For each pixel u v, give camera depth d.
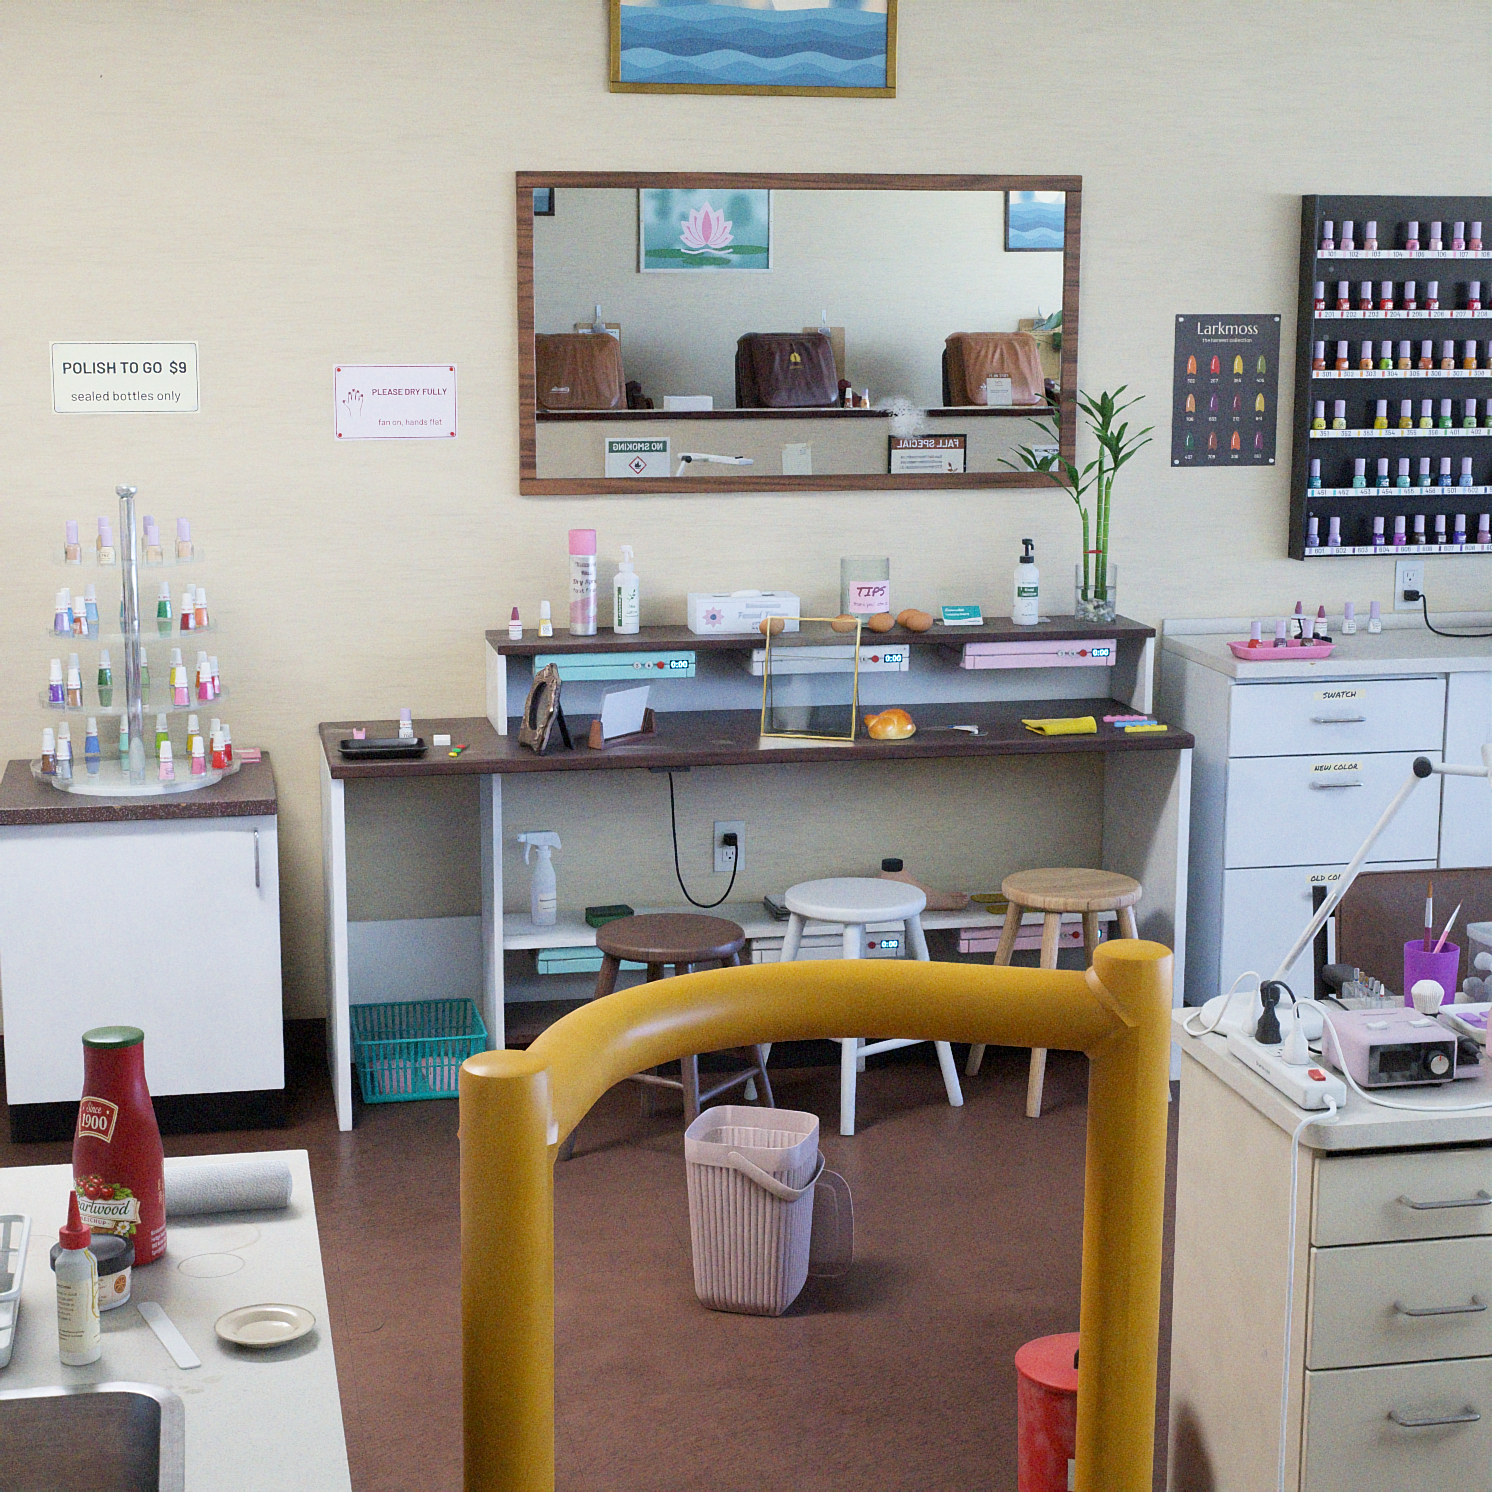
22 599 5.573
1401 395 6.093
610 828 5.911
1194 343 5.977
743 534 5.853
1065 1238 4.838
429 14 5.527
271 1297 2.322
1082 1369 2.731
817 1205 4.606
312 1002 5.847
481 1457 2.309
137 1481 2.130
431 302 5.631
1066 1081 5.755
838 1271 4.638
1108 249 5.902
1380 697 5.764
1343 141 5.965
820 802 5.997
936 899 5.917
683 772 5.921
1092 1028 2.644
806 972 2.685
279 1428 2.063
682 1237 4.839
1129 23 5.822
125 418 5.550
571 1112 2.347
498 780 5.566
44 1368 2.173
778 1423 4.071
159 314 5.526
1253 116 5.914
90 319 5.501
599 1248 4.784
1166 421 5.999
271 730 5.724
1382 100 5.966
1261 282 5.985
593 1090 2.419
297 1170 2.643
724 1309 4.501
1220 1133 3.428
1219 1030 3.451
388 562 5.710
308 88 5.505
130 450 5.563
